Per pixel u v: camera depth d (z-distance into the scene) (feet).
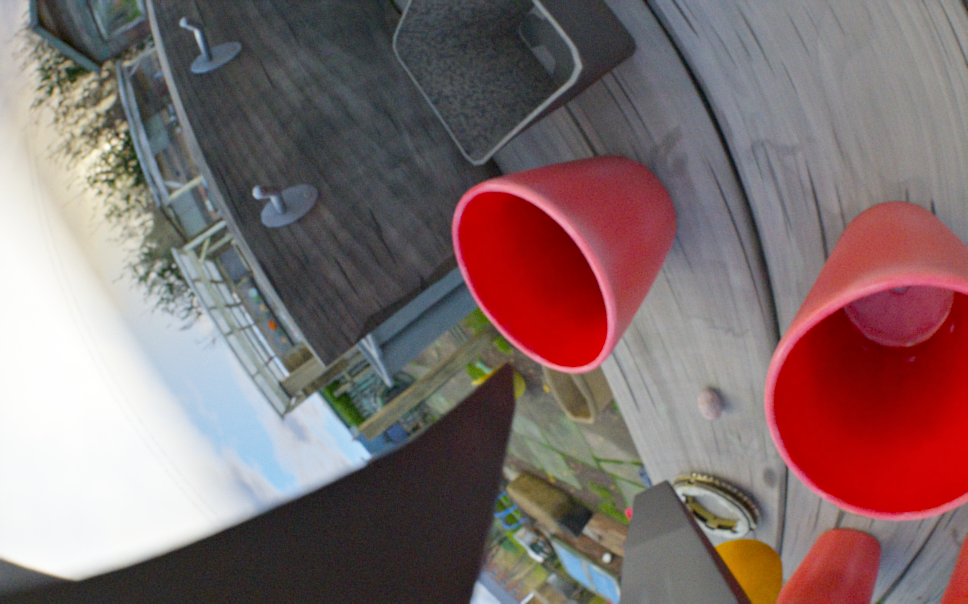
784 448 0.328
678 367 0.847
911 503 0.179
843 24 0.186
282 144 0.639
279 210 0.613
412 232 0.791
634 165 0.581
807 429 0.335
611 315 0.452
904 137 0.205
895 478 0.224
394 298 0.779
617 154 0.636
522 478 13.679
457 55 0.557
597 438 7.580
